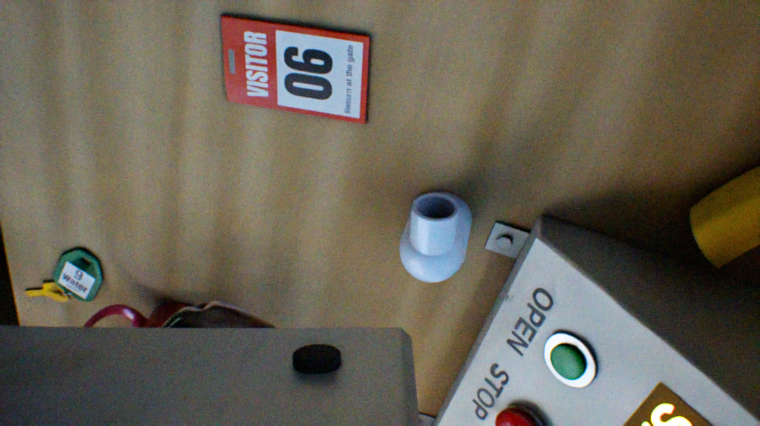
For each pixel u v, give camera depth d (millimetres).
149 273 556
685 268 428
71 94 462
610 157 402
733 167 388
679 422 383
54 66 451
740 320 402
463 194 441
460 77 393
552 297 425
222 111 443
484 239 460
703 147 385
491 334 475
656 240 430
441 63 390
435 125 416
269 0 389
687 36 349
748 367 373
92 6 416
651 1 343
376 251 487
